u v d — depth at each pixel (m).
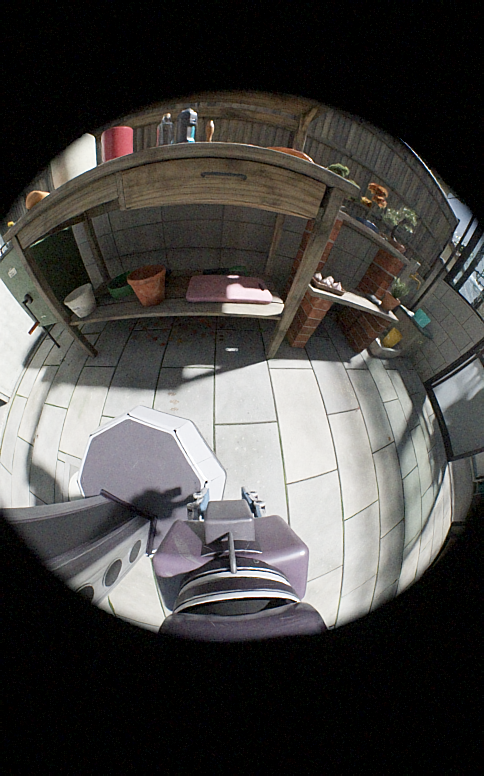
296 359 0.887
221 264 0.956
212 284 0.652
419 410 0.783
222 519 0.062
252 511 0.147
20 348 0.461
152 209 0.533
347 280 1.032
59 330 0.782
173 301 0.593
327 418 0.699
